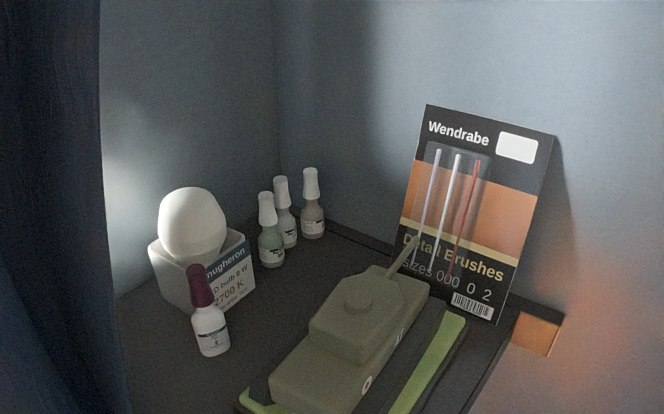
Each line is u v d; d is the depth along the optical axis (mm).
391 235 467
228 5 393
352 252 460
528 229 335
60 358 318
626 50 254
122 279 393
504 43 310
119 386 265
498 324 363
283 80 470
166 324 366
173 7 347
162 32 348
